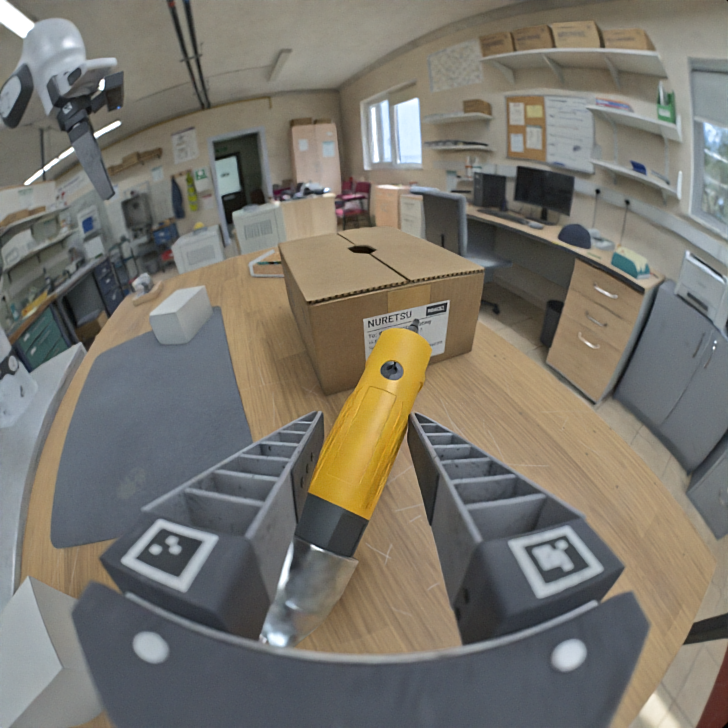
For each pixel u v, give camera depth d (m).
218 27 0.901
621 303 0.924
